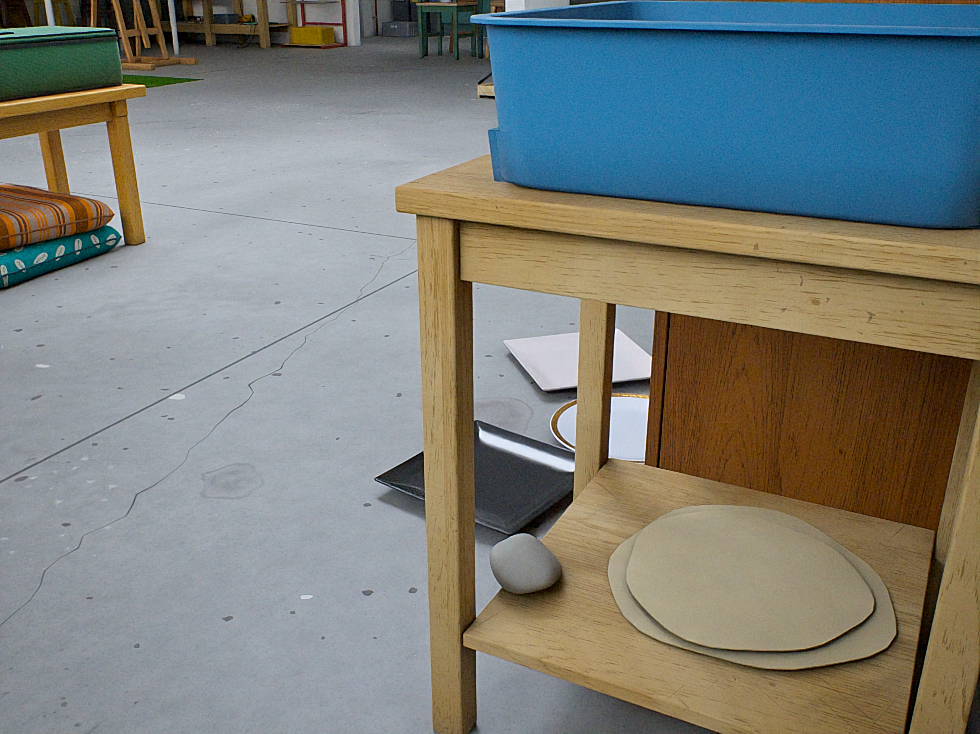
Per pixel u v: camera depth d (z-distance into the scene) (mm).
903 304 652
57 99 2432
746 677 882
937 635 713
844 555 1060
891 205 648
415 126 4808
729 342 1204
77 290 2392
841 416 1171
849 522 1127
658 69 678
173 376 1889
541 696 1059
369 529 1374
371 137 4505
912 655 910
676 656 910
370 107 5457
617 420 1680
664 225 687
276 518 1402
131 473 1528
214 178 3648
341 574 1273
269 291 2380
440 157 4030
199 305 2283
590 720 1025
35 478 1514
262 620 1184
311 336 2090
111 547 1334
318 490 1477
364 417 1714
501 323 2162
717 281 707
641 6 1031
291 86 6420
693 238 681
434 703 993
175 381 1866
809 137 653
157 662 1113
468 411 871
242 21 9670
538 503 1415
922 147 624
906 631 942
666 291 728
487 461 1544
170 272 2530
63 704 1050
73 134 4616
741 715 838
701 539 1078
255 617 1189
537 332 2108
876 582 1014
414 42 10042
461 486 886
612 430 1644
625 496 1183
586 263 751
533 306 2268
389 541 1345
